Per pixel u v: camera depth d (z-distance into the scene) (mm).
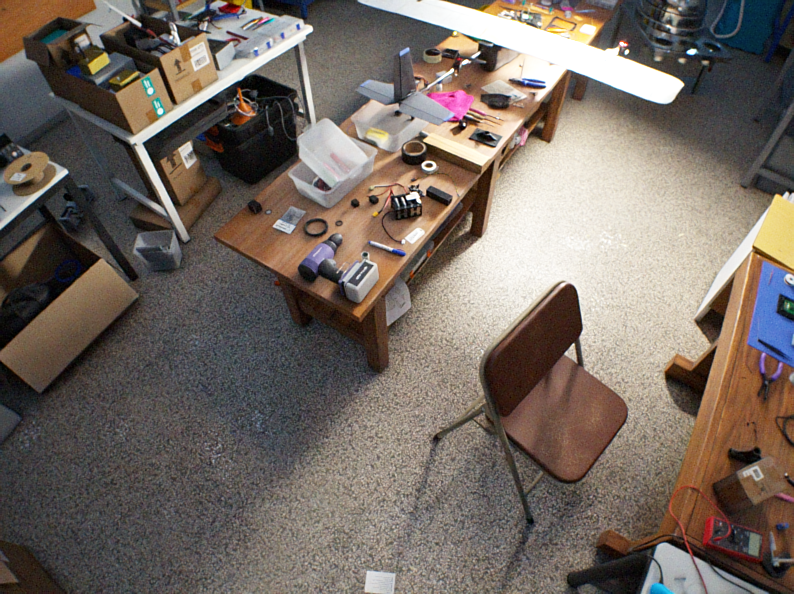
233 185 2873
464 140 1936
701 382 1990
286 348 2228
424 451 1943
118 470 1902
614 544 1607
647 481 1840
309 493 1854
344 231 1659
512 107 2069
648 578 1011
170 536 1756
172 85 2017
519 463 1905
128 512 1804
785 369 1320
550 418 1524
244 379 2140
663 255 2508
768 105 3119
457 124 1999
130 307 2369
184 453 1947
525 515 1788
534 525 1766
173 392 2106
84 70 1872
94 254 2136
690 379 2018
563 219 2664
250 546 1739
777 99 3442
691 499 1126
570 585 1628
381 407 2056
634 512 1774
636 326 2258
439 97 2099
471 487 1856
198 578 1670
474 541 1740
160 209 2518
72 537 1740
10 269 2155
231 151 2656
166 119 2059
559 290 1393
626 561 1197
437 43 3829
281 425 2016
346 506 1824
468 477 1879
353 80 3514
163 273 2496
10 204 1758
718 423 1237
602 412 1529
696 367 1957
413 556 1716
